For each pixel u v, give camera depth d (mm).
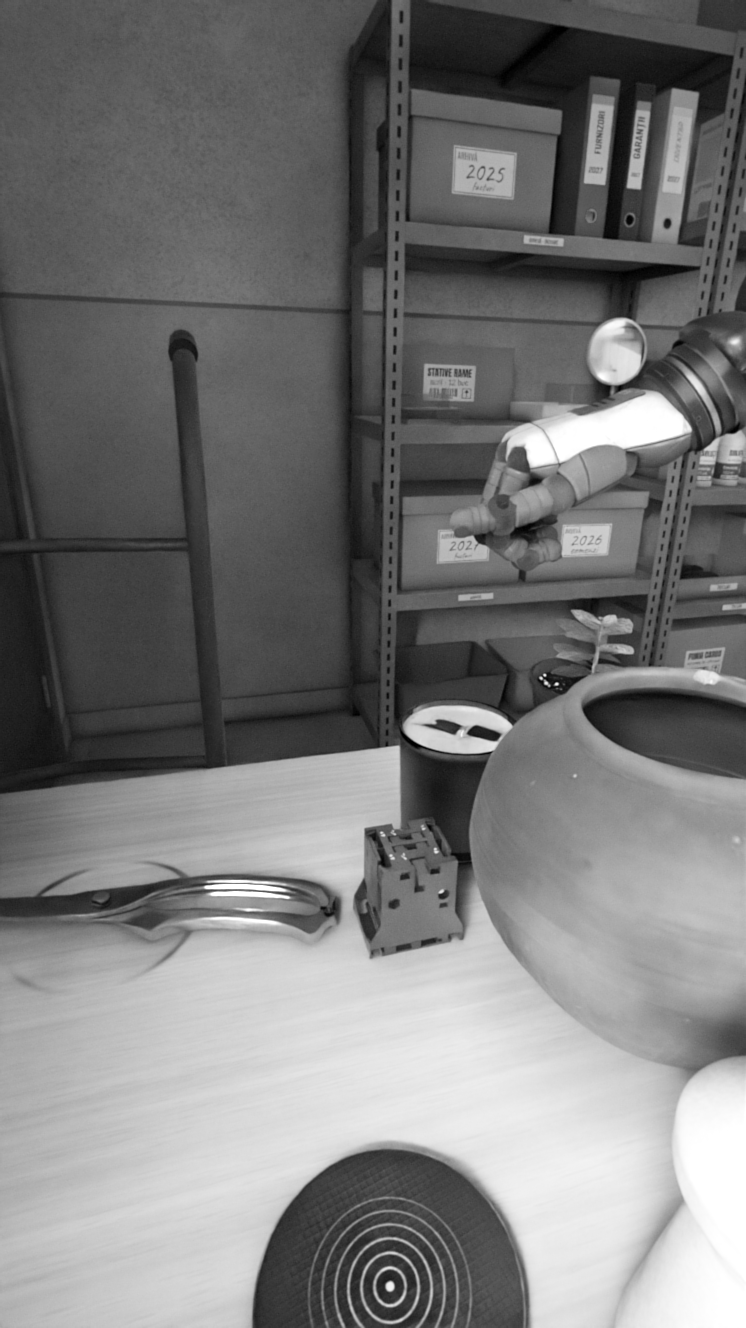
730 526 2413
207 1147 309
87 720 2125
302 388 1970
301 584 2170
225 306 1845
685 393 394
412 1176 294
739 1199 178
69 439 1854
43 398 1804
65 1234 277
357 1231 275
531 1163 306
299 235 1835
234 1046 355
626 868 279
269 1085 336
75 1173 298
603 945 282
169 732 2180
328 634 2253
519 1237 280
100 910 428
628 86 1844
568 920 291
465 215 1580
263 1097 331
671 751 453
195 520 749
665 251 1693
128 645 2088
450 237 1549
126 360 1826
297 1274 261
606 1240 279
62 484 1887
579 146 1609
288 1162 304
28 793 561
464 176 1551
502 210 1600
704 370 391
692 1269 203
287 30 1677
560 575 1982
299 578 2161
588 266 1994
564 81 1823
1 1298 257
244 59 1673
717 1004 267
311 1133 316
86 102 1620
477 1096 334
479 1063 350
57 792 563
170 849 500
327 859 494
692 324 416
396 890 398
